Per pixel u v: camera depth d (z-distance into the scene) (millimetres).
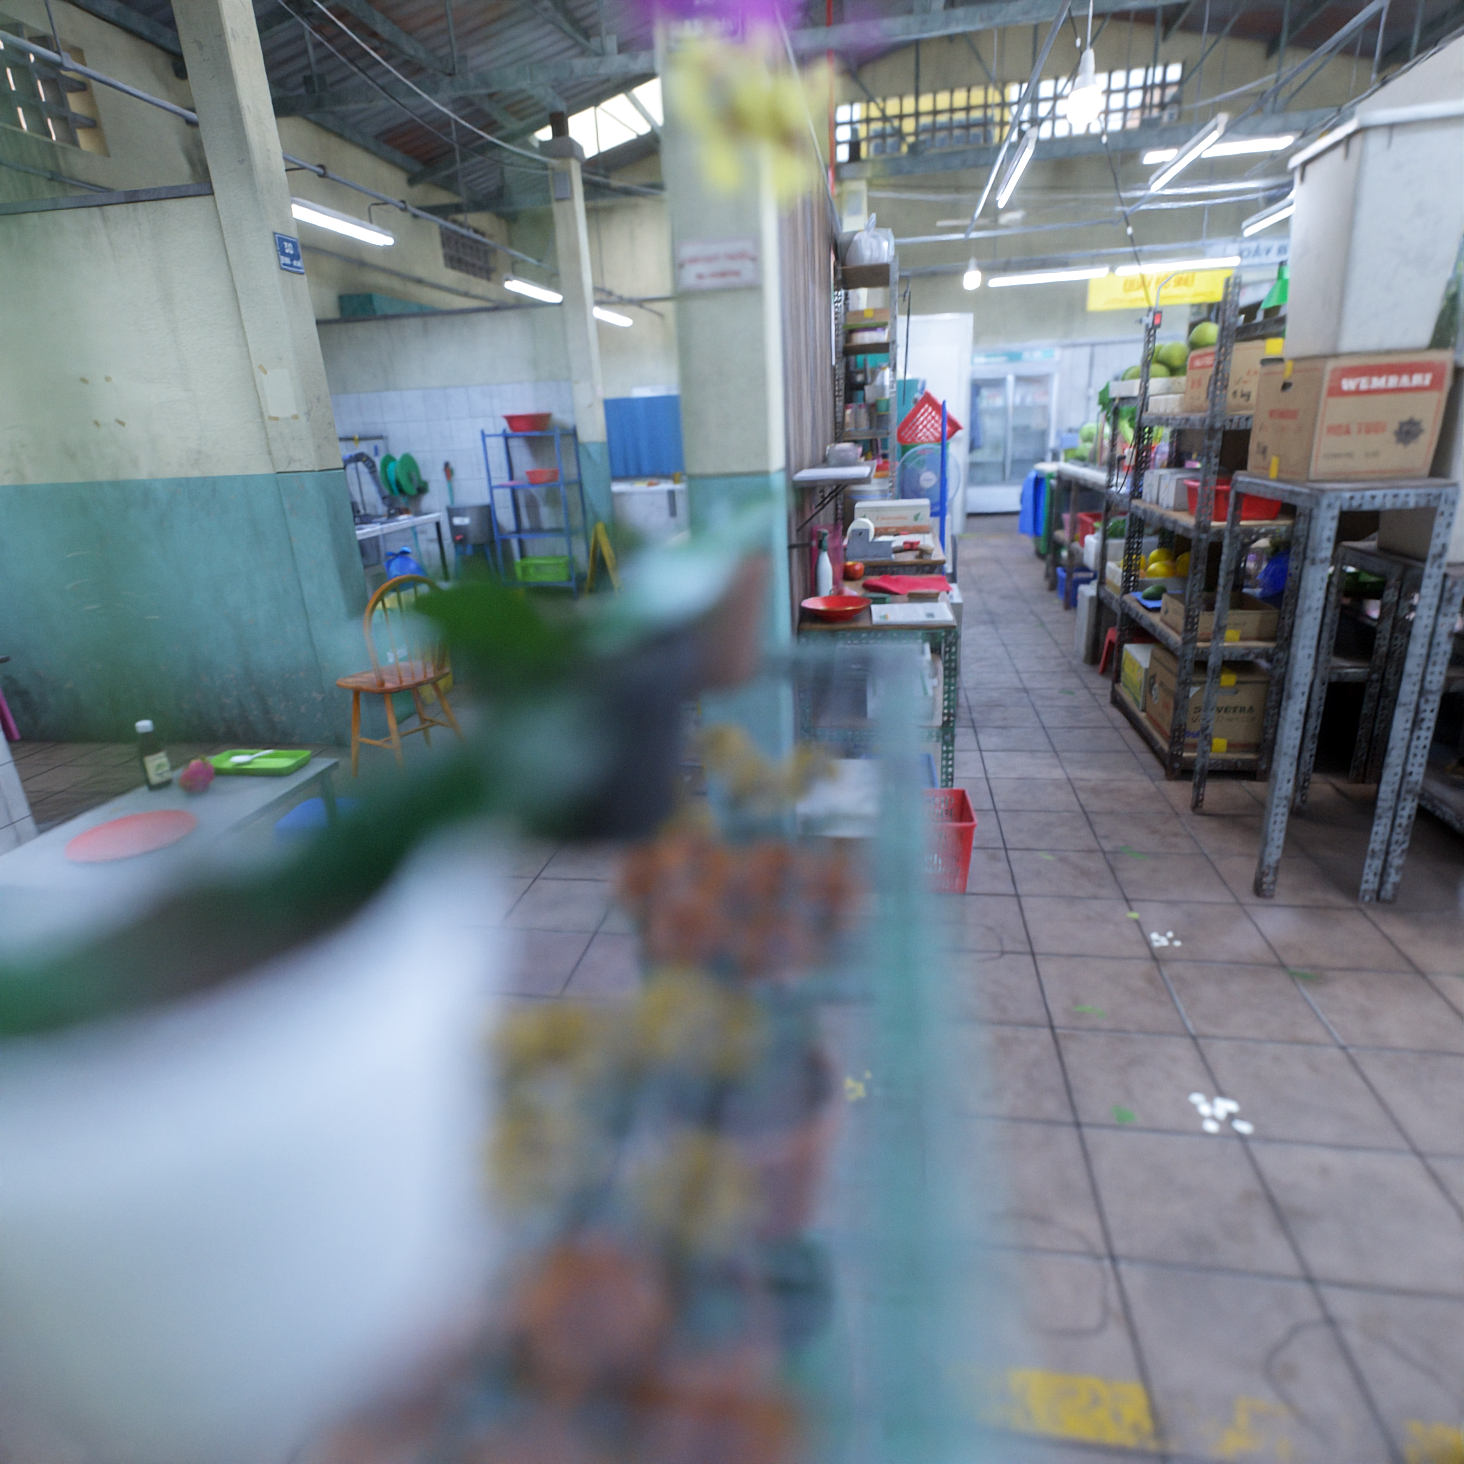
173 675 4287
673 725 437
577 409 7332
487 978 358
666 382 12339
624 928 2555
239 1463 1275
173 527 4024
